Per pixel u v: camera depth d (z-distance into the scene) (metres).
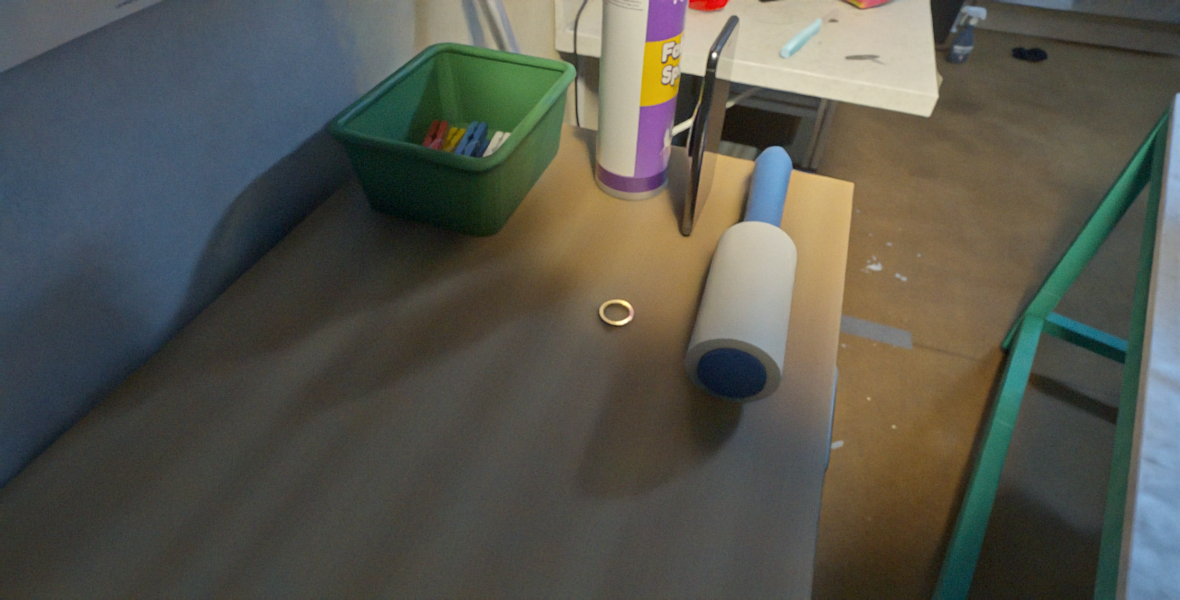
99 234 0.343
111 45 0.325
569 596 0.277
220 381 0.357
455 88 0.545
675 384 0.361
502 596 0.276
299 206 0.487
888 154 2.157
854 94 0.787
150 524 0.297
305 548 0.290
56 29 0.296
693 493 0.313
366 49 0.514
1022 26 2.935
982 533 1.048
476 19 0.669
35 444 0.340
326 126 0.493
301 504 0.305
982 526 1.056
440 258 0.436
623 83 0.426
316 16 0.453
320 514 0.302
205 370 0.363
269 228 0.462
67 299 0.336
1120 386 1.450
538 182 0.503
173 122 0.368
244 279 0.418
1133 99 2.488
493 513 0.304
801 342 0.386
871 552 1.162
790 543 0.295
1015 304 1.639
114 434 0.331
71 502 0.304
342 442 0.330
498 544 0.293
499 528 0.298
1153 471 0.561
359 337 0.383
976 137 2.252
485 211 0.434
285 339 0.381
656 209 0.480
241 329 0.386
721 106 0.425
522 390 0.357
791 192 0.499
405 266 0.429
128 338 0.376
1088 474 1.285
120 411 0.342
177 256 0.394
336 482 0.314
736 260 0.368
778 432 0.339
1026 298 1.656
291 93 0.449
